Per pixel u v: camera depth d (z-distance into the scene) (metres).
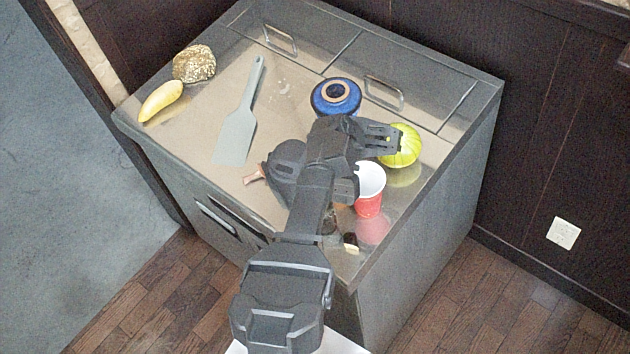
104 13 1.329
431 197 1.219
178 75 1.387
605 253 1.483
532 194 1.505
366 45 1.367
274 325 0.566
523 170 1.457
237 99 1.333
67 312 1.975
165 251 2.053
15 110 2.584
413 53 1.330
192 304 1.922
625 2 0.960
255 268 0.632
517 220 1.643
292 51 1.394
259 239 1.347
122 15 1.372
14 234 2.196
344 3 1.460
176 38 1.547
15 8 3.024
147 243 2.084
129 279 2.011
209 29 1.488
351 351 0.935
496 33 1.190
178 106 1.349
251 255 1.556
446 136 1.186
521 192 1.531
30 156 2.412
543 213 1.539
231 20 1.495
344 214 1.118
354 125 0.841
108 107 1.477
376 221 1.098
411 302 1.607
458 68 1.286
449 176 1.258
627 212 1.316
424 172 1.145
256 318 0.567
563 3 1.018
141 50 1.470
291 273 0.624
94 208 2.209
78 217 2.196
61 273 2.067
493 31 1.192
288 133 1.253
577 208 1.427
